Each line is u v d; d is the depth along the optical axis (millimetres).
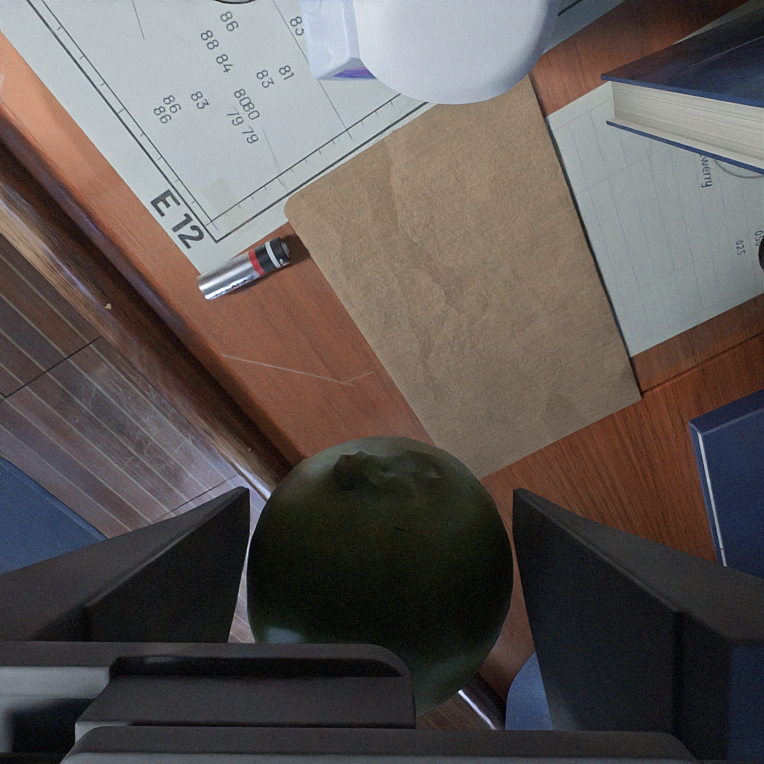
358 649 58
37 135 266
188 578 99
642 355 373
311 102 272
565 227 316
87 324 1196
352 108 275
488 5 119
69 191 280
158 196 286
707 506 457
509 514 438
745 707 60
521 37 123
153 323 313
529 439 396
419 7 118
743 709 60
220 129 273
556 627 107
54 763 52
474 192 300
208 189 287
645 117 259
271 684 54
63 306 1169
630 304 351
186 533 100
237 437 343
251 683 54
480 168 294
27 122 262
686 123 230
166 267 306
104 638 72
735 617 66
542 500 123
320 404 364
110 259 300
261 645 59
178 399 320
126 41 250
